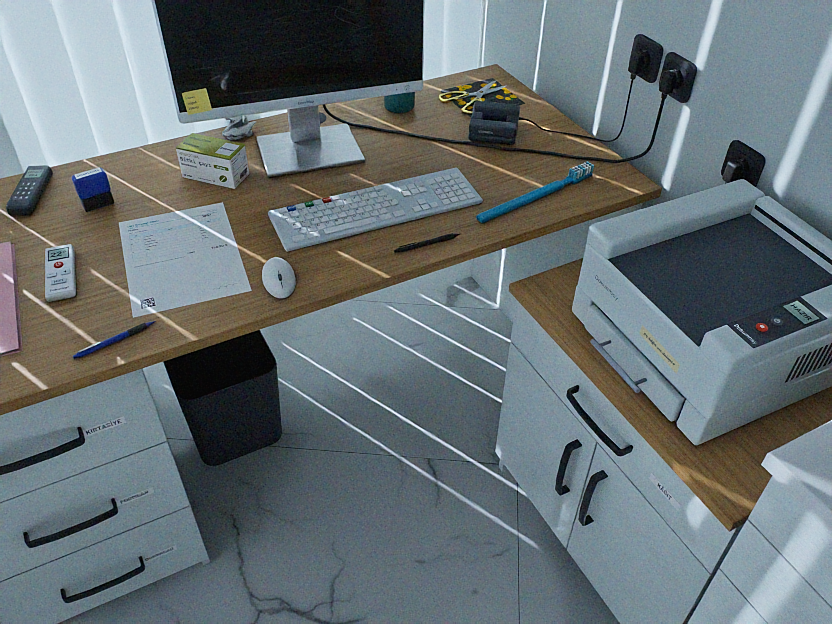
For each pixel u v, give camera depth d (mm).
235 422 1904
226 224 1529
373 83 1656
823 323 1147
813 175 1357
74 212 1554
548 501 1739
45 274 1388
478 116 1770
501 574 1777
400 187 1601
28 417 1250
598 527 1562
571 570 1786
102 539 1526
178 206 1573
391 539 1840
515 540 1842
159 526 1586
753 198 1385
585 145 1768
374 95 1677
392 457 2017
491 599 1732
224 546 1822
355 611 1708
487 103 1791
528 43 2004
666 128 1647
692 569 1304
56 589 1556
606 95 1790
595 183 1653
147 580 1683
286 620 1691
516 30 2034
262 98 1600
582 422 1485
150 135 1929
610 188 1639
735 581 1141
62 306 1348
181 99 1549
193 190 1616
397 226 1531
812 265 1295
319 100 1644
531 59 2014
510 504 1915
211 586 1748
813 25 1266
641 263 1294
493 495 1934
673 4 1521
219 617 1695
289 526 1863
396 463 2003
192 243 1483
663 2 1543
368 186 1635
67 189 1614
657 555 1391
